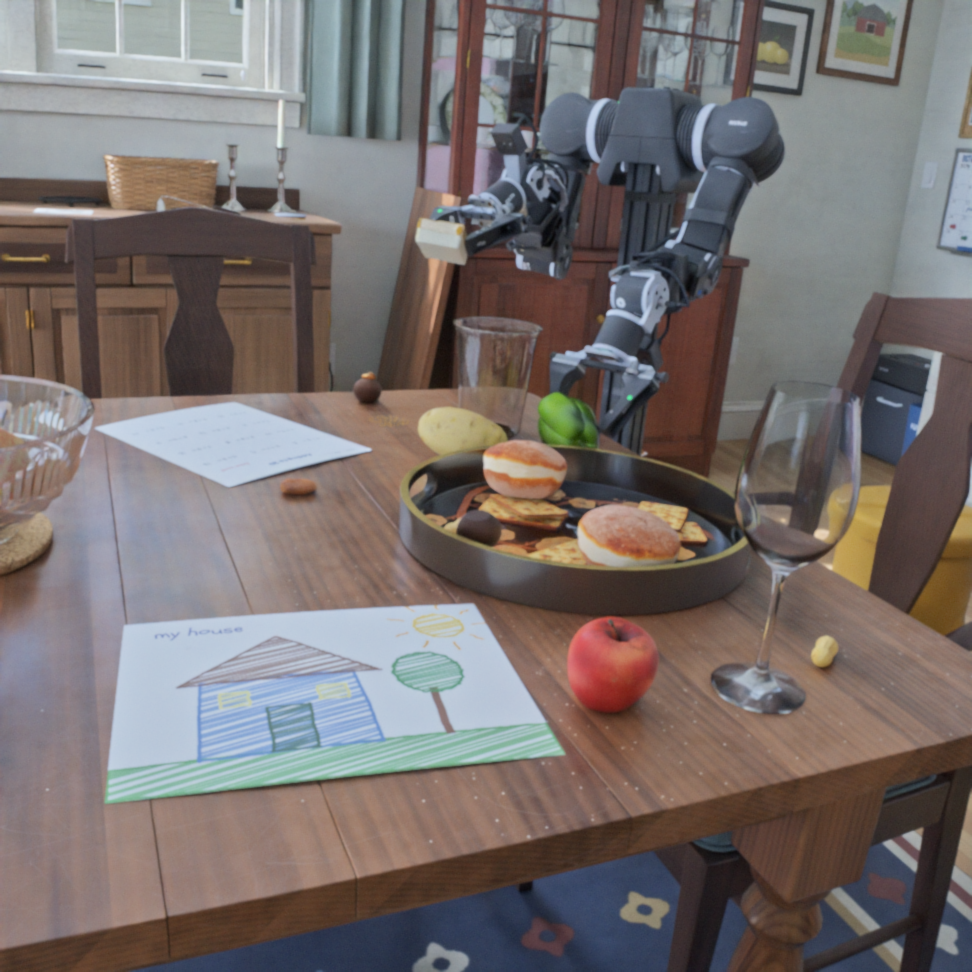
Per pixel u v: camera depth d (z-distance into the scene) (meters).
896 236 4.245
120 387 2.703
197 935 0.467
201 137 3.030
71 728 0.595
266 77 3.047
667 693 0.692
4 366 2.571
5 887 0.464
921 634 0.811
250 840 0.513
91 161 2.931
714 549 0.947
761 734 0.649
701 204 1.418
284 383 2.883
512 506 0.984
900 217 4.218
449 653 0.721
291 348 2.855
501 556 0.803
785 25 3.666
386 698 0.653
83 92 2.843
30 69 2.807
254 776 0.563
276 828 0.524
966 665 0.762
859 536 2.243
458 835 0.531
